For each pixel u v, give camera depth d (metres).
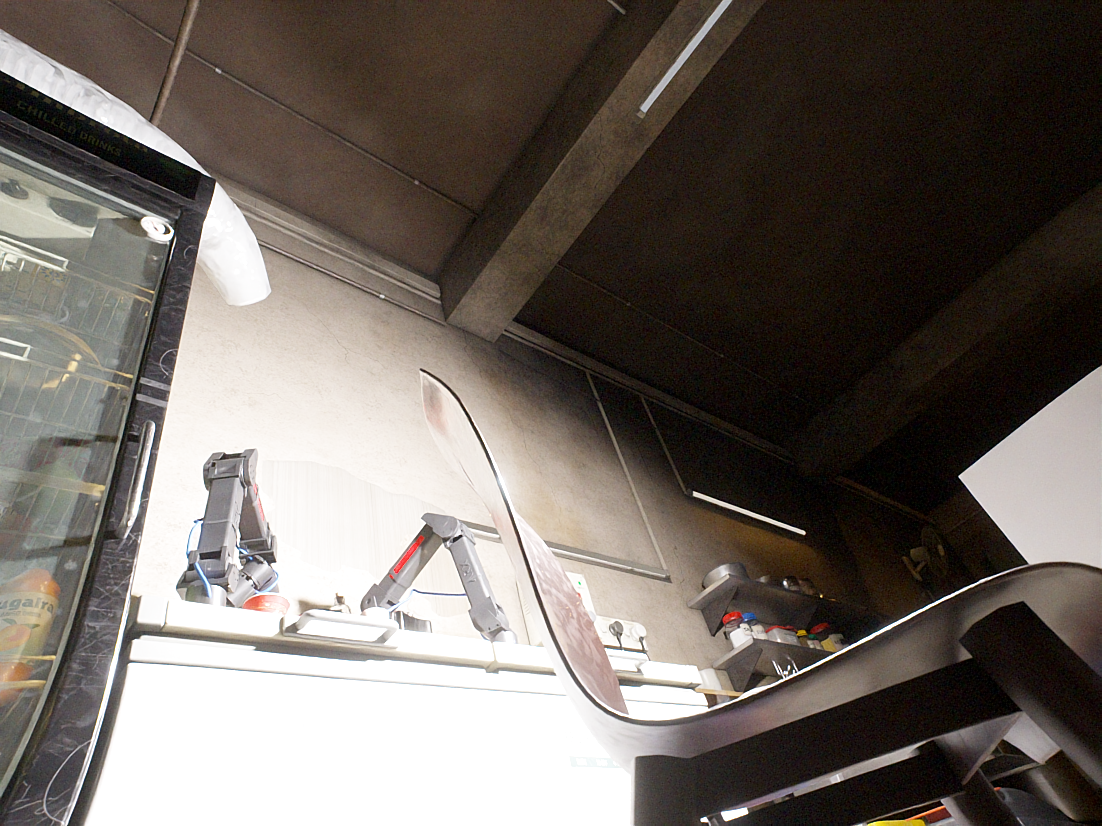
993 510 1.196
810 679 0.465
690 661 2.842
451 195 3.353
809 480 5.353
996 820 0.638
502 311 3.453
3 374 1.185
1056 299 4.465
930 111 3.662
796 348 4.776
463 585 1.548
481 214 3.447
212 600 1.070
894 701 0.466
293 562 1.957
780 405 5.202
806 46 3.242
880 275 4.459
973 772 0.617
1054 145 4.043
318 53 2.775
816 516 4.957
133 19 2.563
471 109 3.082
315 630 1.075
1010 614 0.439
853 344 4.892
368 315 3.027
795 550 4.305
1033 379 5.789
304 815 0.903
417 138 3.117
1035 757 0.674
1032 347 5.450
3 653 0.906
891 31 3.295
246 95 2.822
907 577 5.347
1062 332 5.399
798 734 0.470
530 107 3.139
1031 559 1.133
